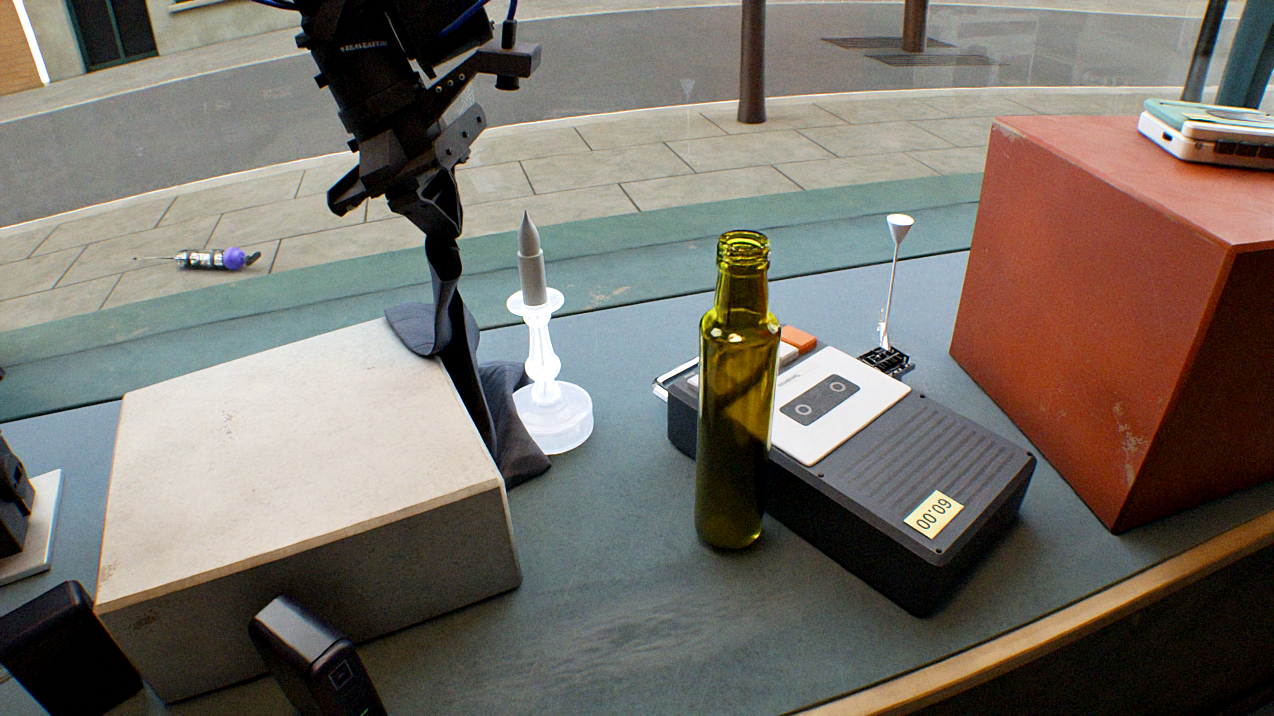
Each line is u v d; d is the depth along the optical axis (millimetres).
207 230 2567
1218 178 457
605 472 590
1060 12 7320
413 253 949
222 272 2245
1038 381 566
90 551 520
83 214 2908
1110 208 456
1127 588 454
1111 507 490
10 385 734
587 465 598
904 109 3457
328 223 2516
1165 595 463
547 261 908
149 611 370
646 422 640
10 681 415
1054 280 529
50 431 657
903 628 449
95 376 741
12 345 815
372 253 2280
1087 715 597
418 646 456
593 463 599
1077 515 514
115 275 2304
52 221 2883
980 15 6582
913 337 732
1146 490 469
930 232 942
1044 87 3992
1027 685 492
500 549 468
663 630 462
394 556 432
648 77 4094
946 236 931
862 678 421
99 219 2826
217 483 442
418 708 417
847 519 473
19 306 2168
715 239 940
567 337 760
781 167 2754
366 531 413
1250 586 565
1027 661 435
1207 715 784
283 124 3810
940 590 446
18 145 4429
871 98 3630
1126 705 629
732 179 2661
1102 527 501
